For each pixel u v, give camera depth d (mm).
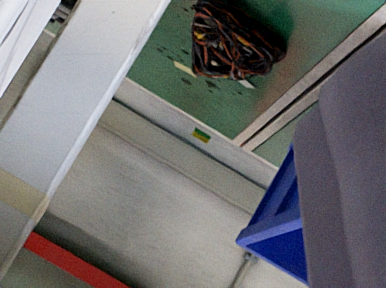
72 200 3281
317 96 911
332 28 755
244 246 1052
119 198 3308
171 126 3364
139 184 3324
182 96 1154
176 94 1160
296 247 1062
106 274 3059
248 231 1006
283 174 1054
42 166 526
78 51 536
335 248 52
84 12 539
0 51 168
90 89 534
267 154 1194
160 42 1009
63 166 529
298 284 3377
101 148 3316
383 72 64
